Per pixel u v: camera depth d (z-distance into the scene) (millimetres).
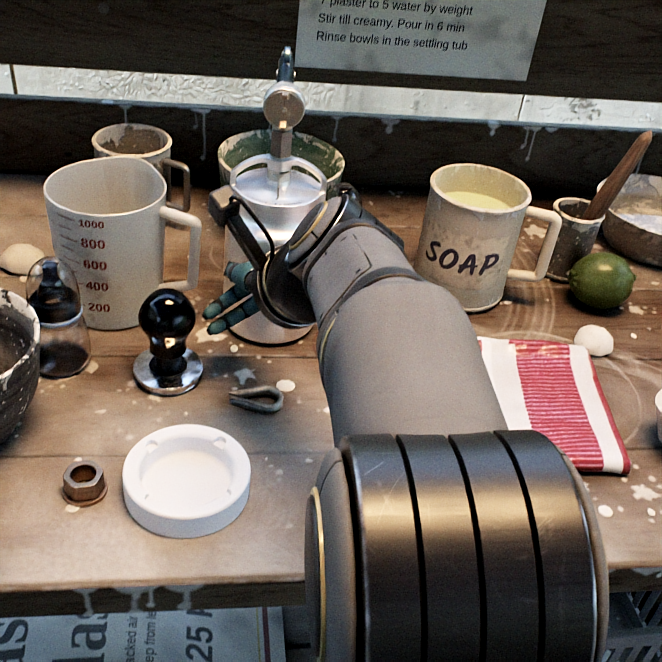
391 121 1056
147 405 728
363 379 296
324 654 244
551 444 256
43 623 1095
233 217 584
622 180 884
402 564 224
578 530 231
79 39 948
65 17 931
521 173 1126
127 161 815
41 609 586
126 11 935
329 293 418
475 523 232
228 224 585
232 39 968
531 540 229
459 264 855
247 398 749
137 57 968
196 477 661
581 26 1008
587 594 226
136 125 957
